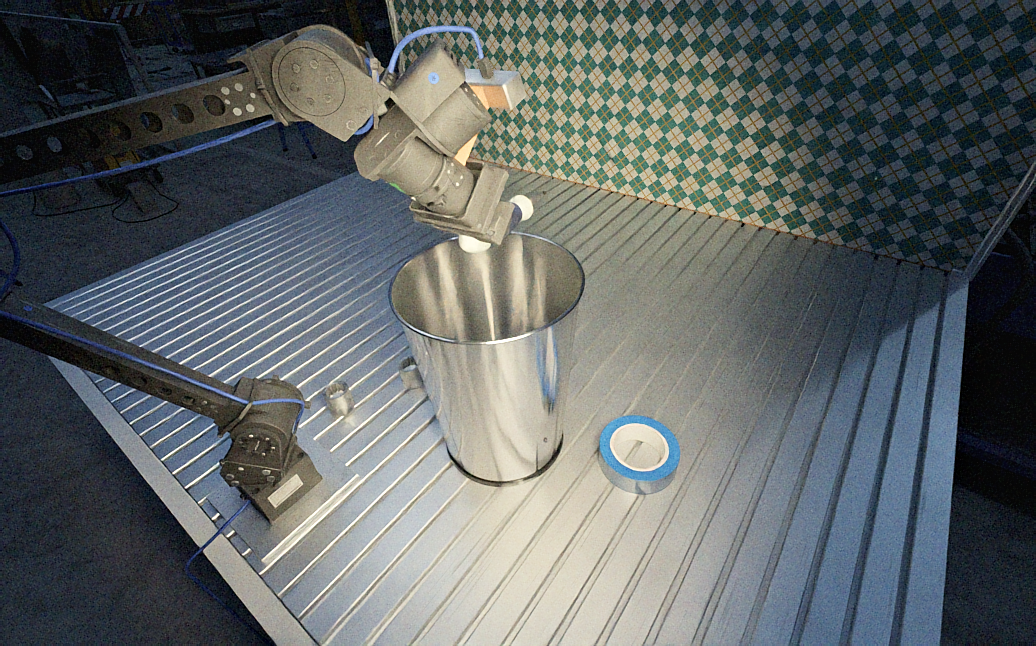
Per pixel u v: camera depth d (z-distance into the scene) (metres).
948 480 0.685
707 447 0.764
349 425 0.824
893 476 0.694
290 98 0.368
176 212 3.439
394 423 0.823
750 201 1.252
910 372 0.847
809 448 0.752
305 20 5.125
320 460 0.759
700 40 1.123
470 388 0.558
